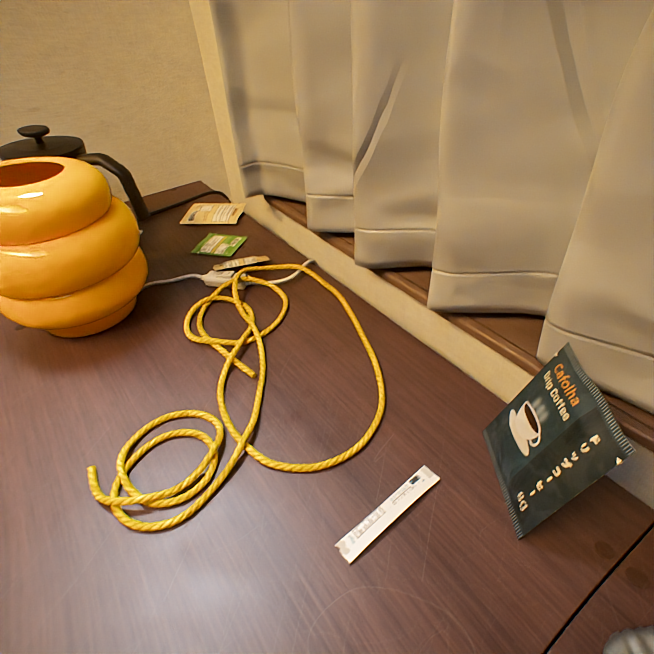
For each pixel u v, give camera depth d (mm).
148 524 376
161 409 478
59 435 459
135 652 318
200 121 903
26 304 511
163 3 783
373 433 437
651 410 413
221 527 377
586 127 391
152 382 509
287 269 674
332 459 414
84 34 745
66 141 651
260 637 318
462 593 332
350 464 416
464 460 414
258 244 735
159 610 334
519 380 522
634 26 351
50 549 374
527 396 391
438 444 428
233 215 804
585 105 383
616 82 370
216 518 384
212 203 862
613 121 322
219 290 622
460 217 455
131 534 377
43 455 442
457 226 461
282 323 577
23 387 514
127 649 320
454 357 601
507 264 481
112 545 372
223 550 363
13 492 415
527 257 473
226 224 794
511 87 382
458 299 516
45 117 762
